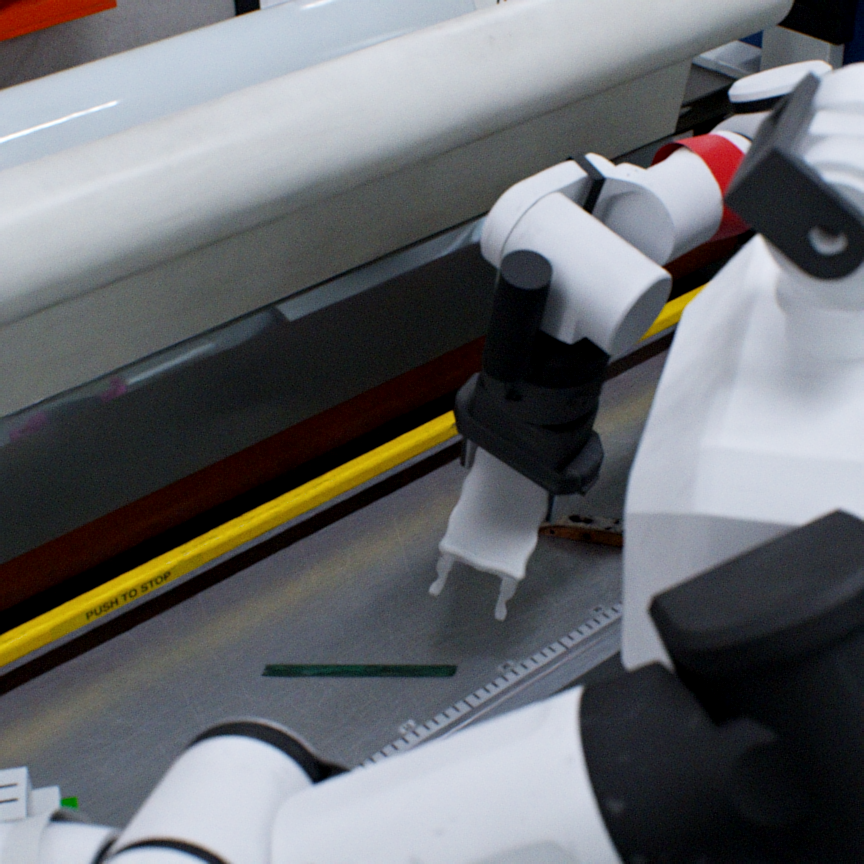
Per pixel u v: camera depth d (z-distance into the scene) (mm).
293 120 1140
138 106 1320
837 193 683
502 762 639
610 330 1046
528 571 1373
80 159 1069
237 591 1364
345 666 1282
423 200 1398
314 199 1177
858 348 760
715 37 1384
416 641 1305
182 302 1275
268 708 1248
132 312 1245
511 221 1072
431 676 1271
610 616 1322
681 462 730
